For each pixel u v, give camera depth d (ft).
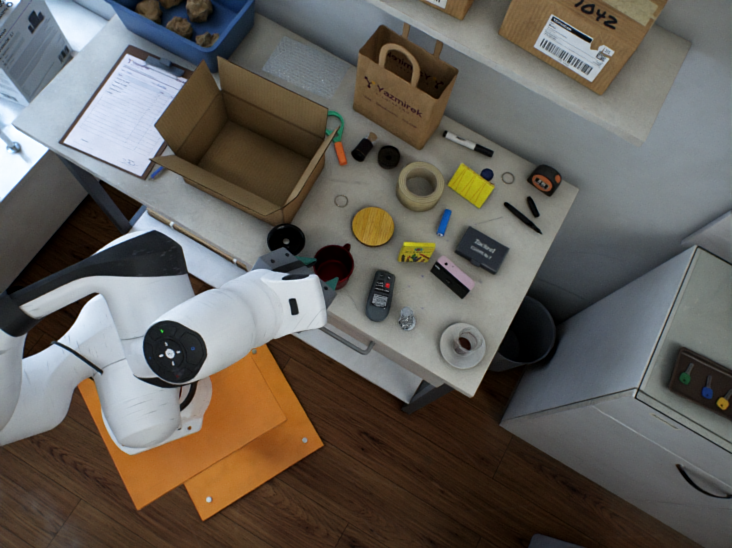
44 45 6.135
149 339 1.958
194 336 1.924
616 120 3.077
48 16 6.036
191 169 3.987
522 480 6.906
